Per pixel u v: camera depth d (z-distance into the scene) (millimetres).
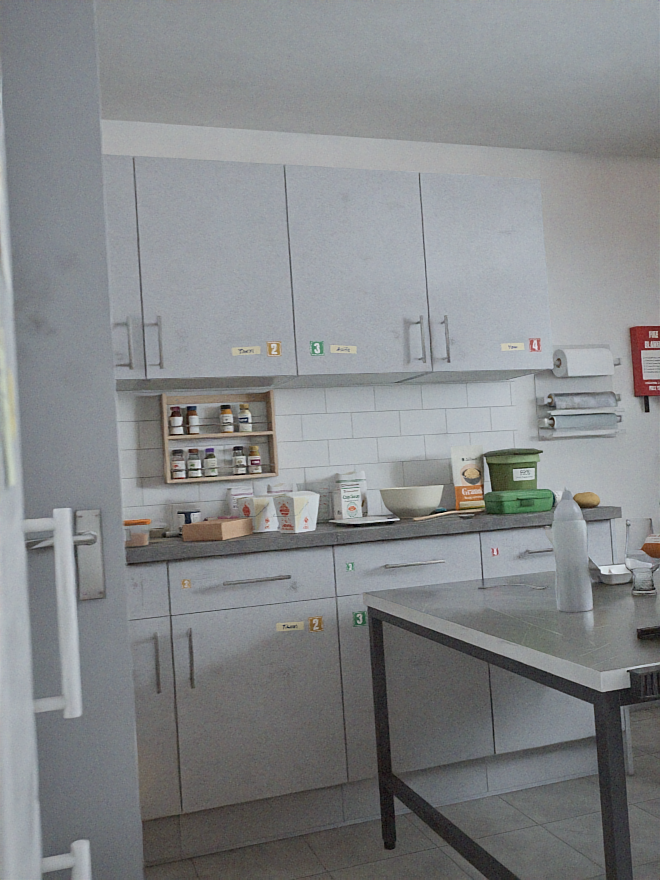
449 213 3036
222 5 2317
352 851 2412
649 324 3690
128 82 2727
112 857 1416
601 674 1393
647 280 3698
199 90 2815
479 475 3184
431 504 2938
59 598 1133
